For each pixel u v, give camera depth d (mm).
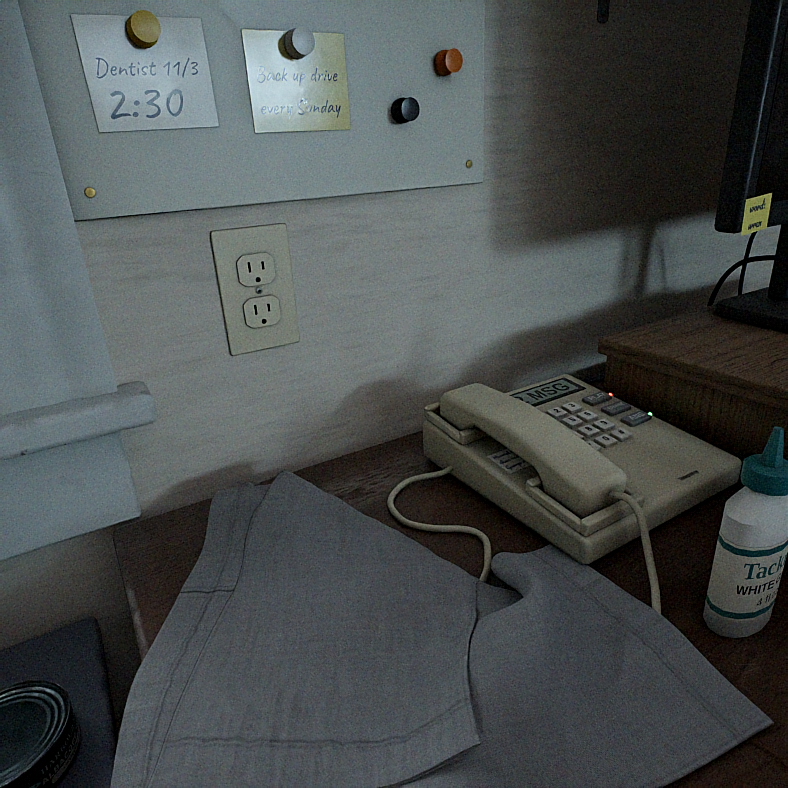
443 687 311
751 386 492
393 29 517
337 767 290
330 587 391
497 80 595
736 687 328
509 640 318
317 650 359
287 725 313
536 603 337
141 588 432
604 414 571
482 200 631
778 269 655
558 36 616
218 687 339
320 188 528
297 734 308
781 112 468
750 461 334
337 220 553
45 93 406
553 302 735
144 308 490
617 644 351
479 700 295
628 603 384
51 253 427
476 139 596
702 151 791
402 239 596
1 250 413
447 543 462
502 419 483
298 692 332
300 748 301
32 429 435
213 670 351
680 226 817
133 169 448
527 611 333
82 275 441
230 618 390
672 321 660
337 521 457
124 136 438
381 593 388
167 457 540
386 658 352
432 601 391
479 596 395
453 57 536
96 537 529
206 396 541
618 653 345
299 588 397
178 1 429
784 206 515
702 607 384
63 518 493
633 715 311
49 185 413
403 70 533
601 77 662
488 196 634
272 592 402
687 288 870
